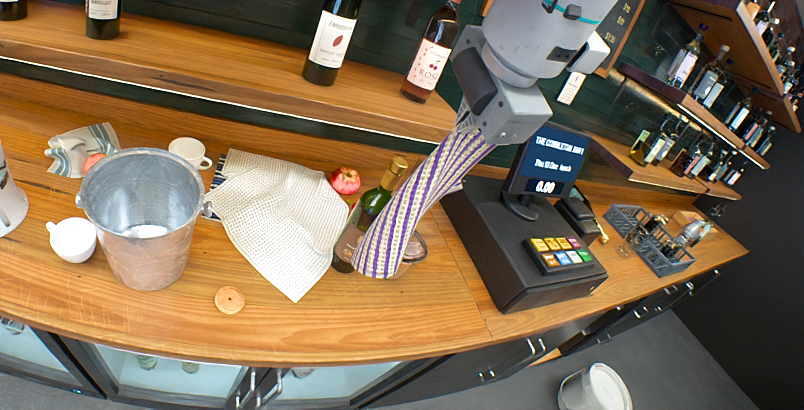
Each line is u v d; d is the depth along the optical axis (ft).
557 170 2.524
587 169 4.015
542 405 3.453
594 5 0.594
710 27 2.384
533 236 2.409
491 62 0.948
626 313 3.249
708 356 4.184
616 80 3.179
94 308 1.382
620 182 4.406
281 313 1.726
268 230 2.248
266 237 2.191
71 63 1.591
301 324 1.689
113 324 1.350
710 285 4.839
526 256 2.151
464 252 2.553
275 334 1.594
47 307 1.271
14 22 1.686
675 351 4.356
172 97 2.837
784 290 3.244
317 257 2.174
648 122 3.688
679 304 5.464
